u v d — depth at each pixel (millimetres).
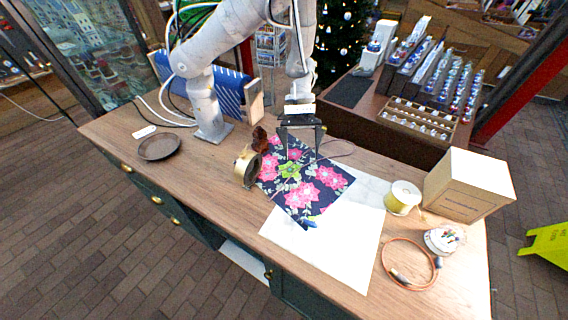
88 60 1214
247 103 796
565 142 2133
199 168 719
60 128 2237
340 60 2226
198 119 760
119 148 783
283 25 543
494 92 1852
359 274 499
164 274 1289
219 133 813
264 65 1701
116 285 1249
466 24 2468
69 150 2011
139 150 749
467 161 546
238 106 826
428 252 535
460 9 2417
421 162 1236
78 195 1670
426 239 546
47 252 1373
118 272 1296
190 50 555
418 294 472
